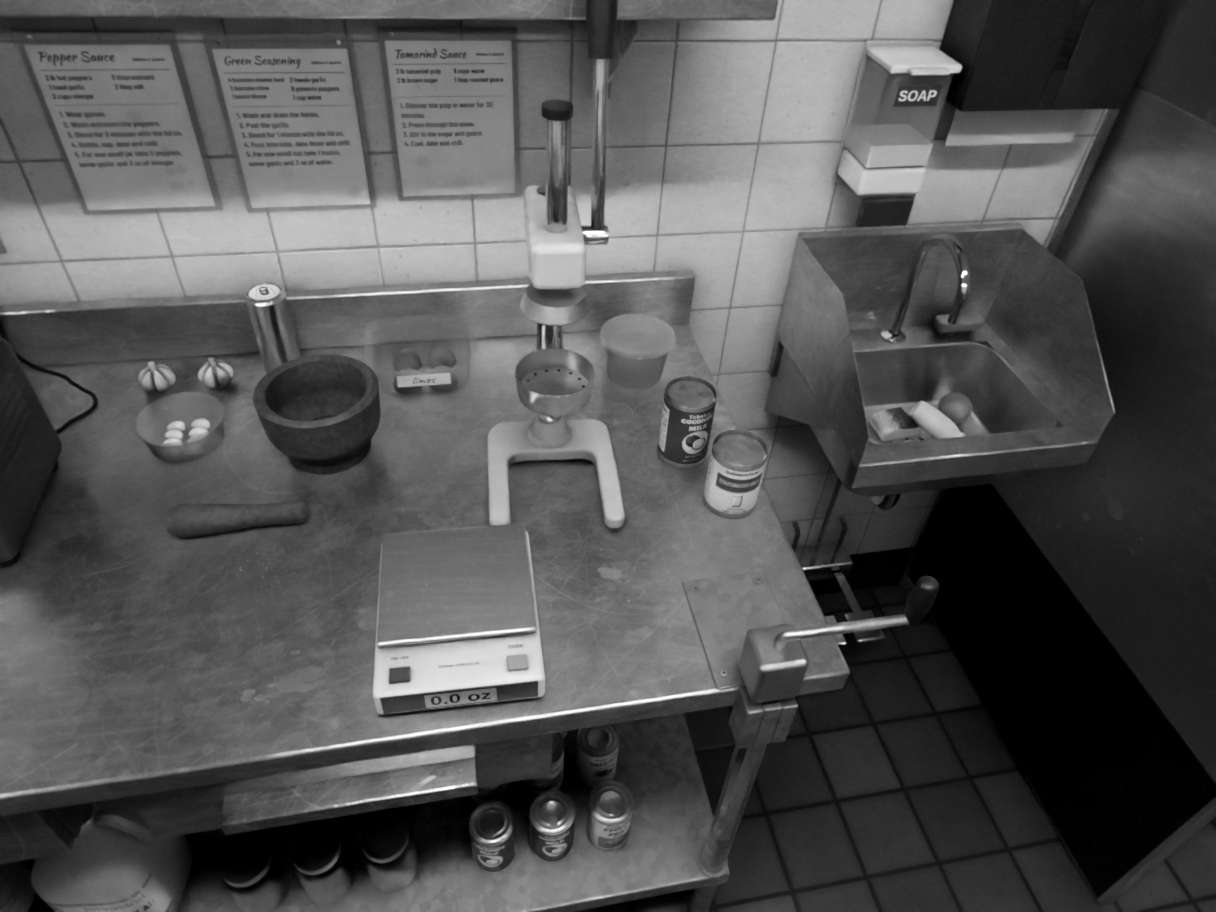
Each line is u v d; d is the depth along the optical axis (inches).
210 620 38.51
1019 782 72.82
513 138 48.79
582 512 44.93
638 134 50.28
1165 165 52.81
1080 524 63.00
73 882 46.61
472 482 46.17
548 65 46.62
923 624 85.03
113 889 47.10
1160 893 66.46
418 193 49.89
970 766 73.69
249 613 38.91
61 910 48.26
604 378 53.93
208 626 38.26
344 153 47.49
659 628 39.57
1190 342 52.21
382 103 46.26
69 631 37.66
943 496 79.66
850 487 56.94
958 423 62.57
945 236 54.28
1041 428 57.37
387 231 51.31
